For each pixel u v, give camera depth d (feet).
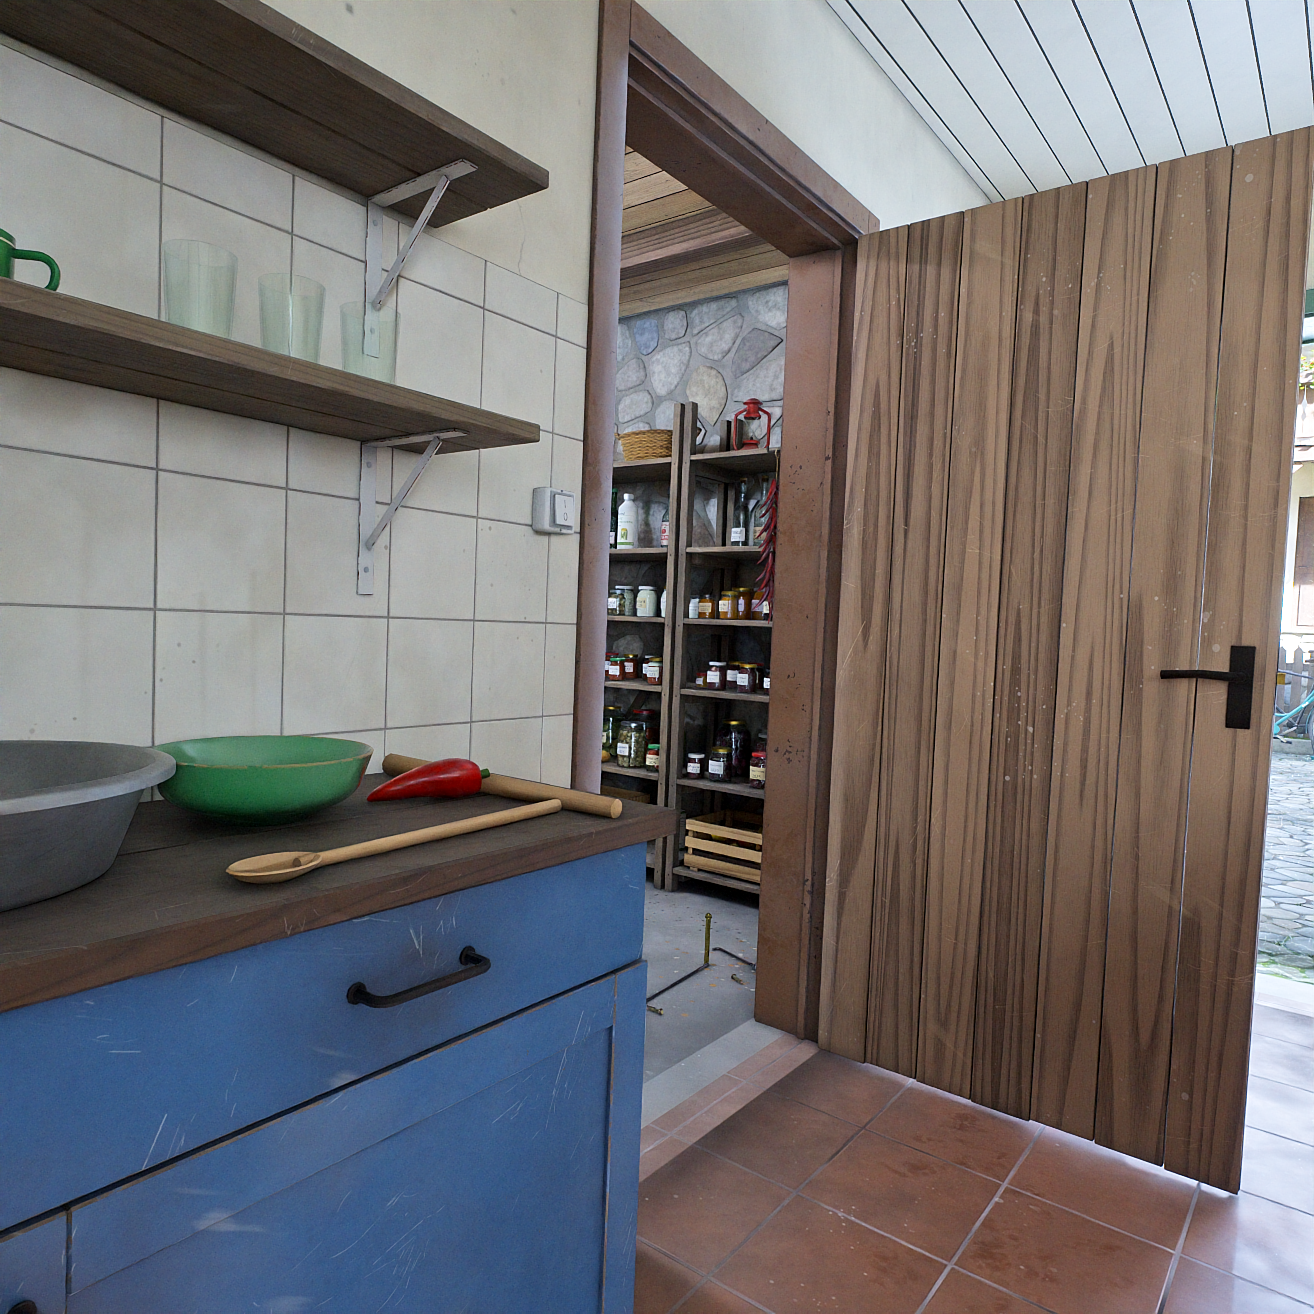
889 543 7.230
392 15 3.924
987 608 6.769
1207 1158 5.949
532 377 4.699
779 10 6.323
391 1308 2.701
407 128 3.289
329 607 3.859
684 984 8.999
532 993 3.060
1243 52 7.202
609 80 4.960
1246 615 5.781
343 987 2.476
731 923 10.900
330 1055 2.457
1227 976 5.868
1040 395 6.522
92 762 2.679
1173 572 6.026
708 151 6.099
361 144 3.428
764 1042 7.814
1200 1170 5.974
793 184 6.610
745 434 11.858
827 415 7.669
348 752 3.391
